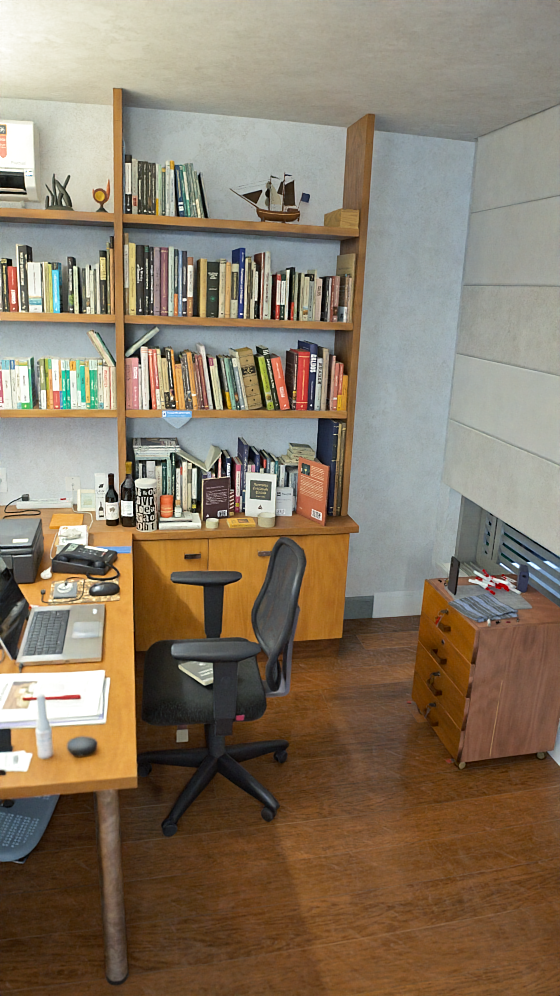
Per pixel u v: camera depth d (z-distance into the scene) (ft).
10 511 10.741
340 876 7.146
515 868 7.318
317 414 10.743
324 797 8.310
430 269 11.449
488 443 10.706
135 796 8.166
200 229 10.056
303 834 7.707
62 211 9.139
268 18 6.348
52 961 6.016
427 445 12.360
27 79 8.519
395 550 12.831
